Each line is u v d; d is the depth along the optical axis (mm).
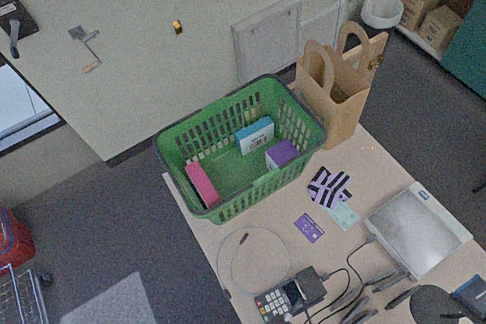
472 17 1959
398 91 2354
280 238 1004
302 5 2100
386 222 955
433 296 882
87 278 1923
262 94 1062
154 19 1622
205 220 1059
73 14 1402
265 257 986
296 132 1185
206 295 1819
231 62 2138
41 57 1463
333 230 1006
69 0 1354
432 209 968
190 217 1069
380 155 1111
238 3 1822
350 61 1394
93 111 1834
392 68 2459
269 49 2119
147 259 1944
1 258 1788
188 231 2004
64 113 1742
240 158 1151
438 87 2339
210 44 1932
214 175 1129
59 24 1402
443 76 2381
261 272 967
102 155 2130
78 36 1454
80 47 1525
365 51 886
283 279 946
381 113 2279
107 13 1477
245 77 2193
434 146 2122
